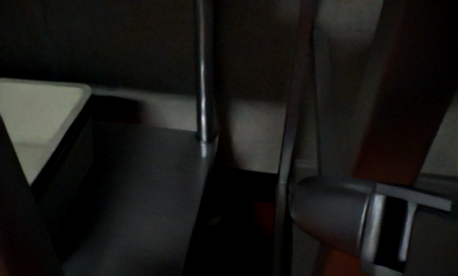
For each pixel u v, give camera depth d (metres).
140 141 0.883
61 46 0.893
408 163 0.148
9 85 0.744
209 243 0.987
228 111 0.941
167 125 0.992
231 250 0.973
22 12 0.855
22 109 0.770
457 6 0.112
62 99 0.752
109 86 0.943
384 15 0.131
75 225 0.699
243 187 1.084
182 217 0.720
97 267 0.636
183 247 0.670
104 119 1.007
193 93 0.923
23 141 0.809
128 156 0.844
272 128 0.955
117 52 0.884
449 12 0.113
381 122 0.138
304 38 0.725
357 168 0.153
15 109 0.772
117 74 0.919
